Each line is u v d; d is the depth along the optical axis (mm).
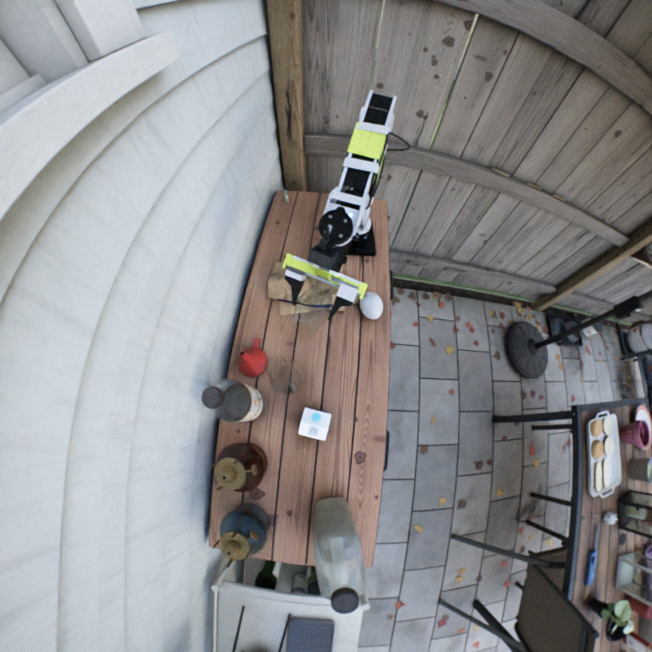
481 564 1059
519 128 627
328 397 609
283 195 857
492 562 1056
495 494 1251
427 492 1272
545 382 1552
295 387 614
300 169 922
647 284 1151
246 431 566
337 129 808
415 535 1165
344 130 809
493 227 1166
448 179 955
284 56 488
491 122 647
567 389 1532
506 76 472
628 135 441
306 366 635
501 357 1614
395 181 1023
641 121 376
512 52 396
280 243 771
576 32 262
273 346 650
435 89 592
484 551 1095
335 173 1021
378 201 868
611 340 1738
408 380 1530
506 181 841
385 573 1064
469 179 889
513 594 932
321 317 686
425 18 381
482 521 1182
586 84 379
